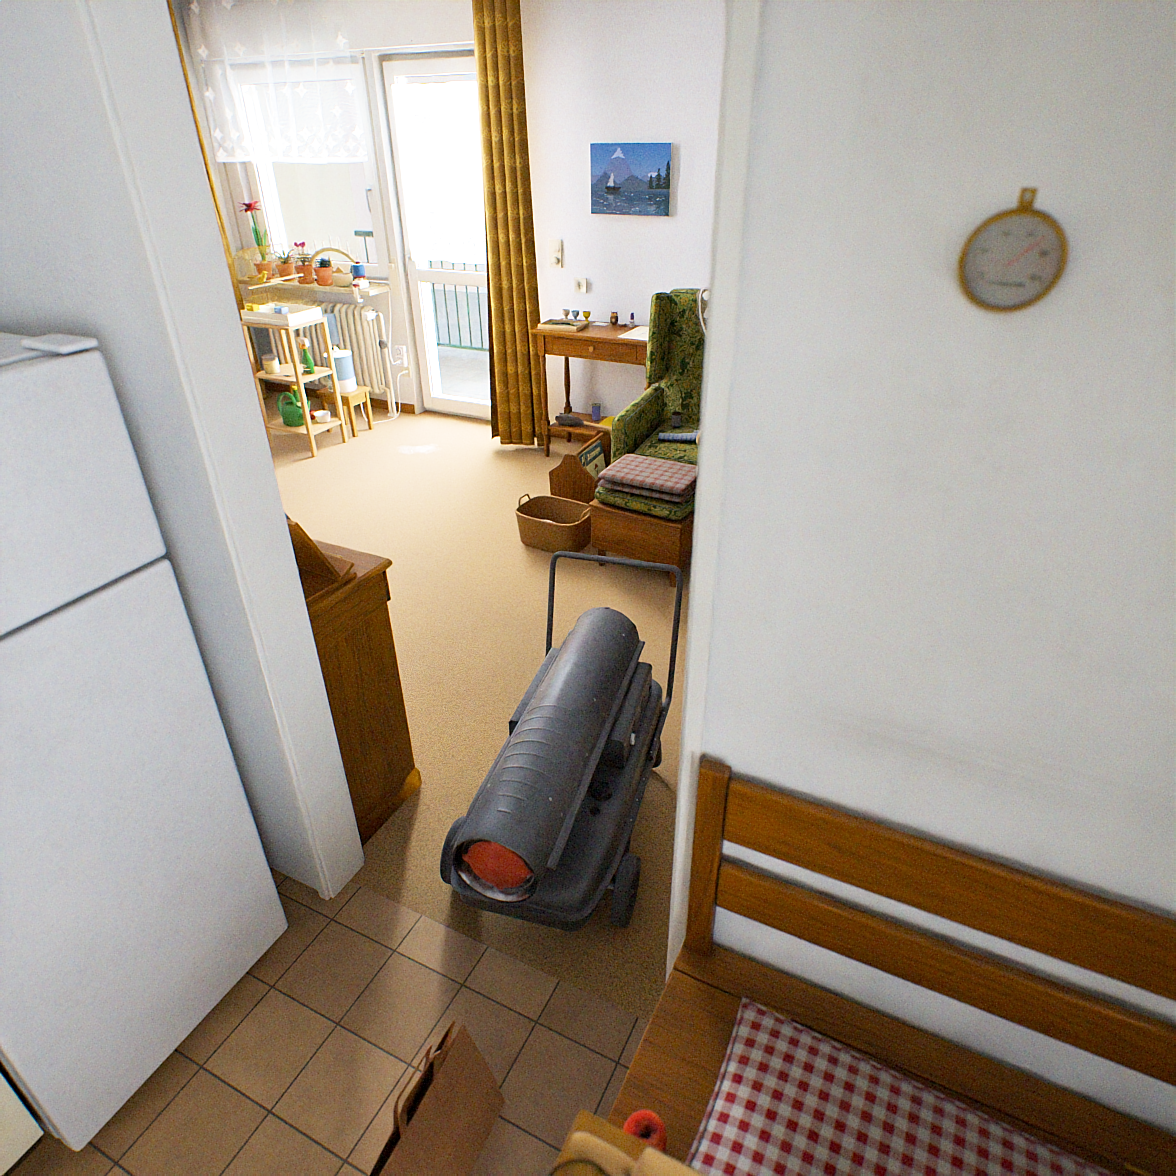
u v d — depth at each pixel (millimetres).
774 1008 1283
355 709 2023
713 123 3814
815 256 813
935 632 945
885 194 760
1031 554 853
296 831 1949
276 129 4724
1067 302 734
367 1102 1600
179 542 1590
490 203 4147
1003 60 675
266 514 1551
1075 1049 1146
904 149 736
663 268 4250
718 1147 1082
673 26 3701
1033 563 857
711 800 1185
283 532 1601
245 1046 1701
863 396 856
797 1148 1069
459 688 2786
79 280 1355
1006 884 1019
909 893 1100
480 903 1858
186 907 1597
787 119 768
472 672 2868
